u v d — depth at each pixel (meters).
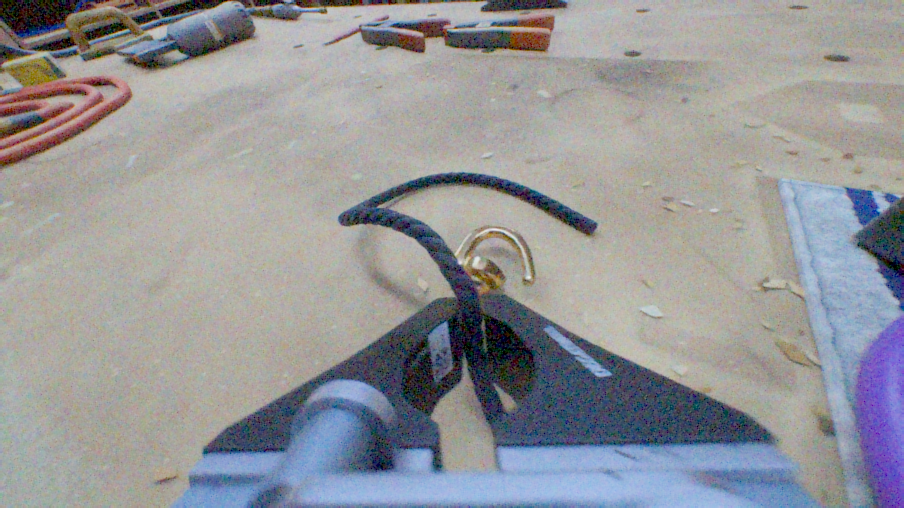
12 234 0.281
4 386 0.178
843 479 0.114
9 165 0.381
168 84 0.526
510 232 0.186
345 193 0.264
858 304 0.149
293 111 0.391
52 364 0.185
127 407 0.163
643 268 0.182
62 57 0.749
